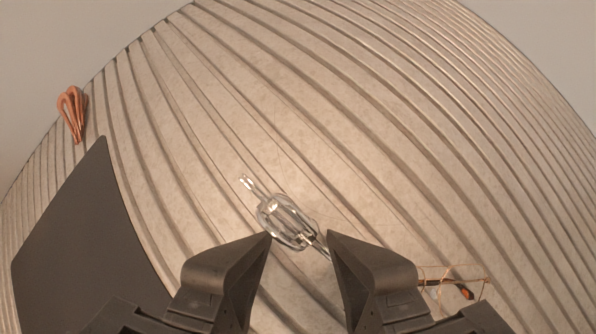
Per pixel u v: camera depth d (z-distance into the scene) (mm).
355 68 192
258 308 123
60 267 123
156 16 250
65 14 129
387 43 209
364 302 80
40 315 96
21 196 163
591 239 95
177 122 181
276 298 126
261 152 165
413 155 158
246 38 233
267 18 230
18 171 175
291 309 122
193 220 148
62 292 112
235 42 215
